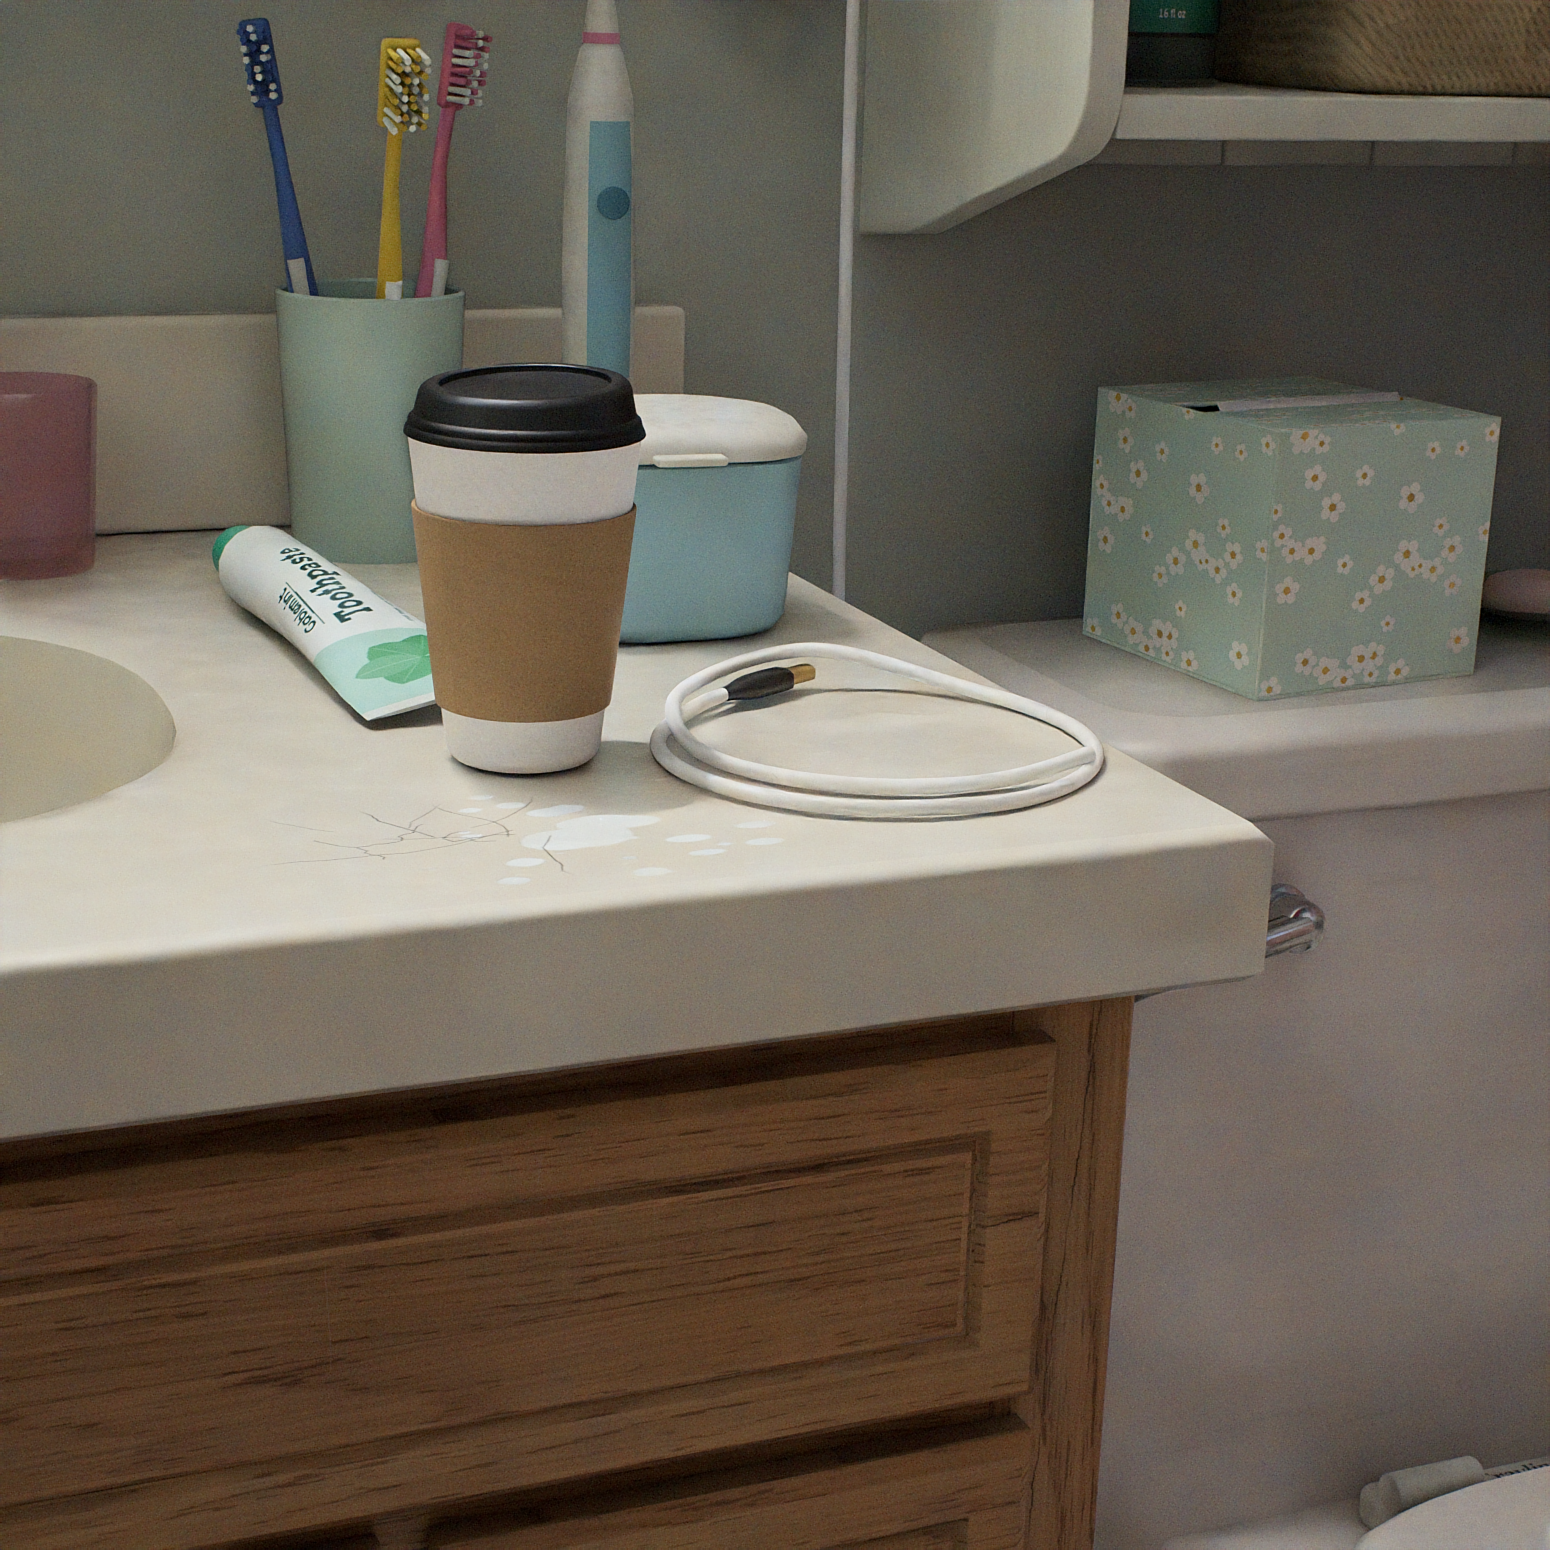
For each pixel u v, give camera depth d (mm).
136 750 852
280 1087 628
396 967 630
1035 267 1175
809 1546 762
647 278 1108
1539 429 1304
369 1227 684
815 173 1123
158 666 848
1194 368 1220
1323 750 1044
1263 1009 1082
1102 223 1181
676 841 688
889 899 677
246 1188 665
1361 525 1070
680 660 872
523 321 1074
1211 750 1026
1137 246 1191
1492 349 1280
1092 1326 800
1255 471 1053
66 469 1021
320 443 987
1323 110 991
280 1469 692
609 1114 702
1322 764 1046
